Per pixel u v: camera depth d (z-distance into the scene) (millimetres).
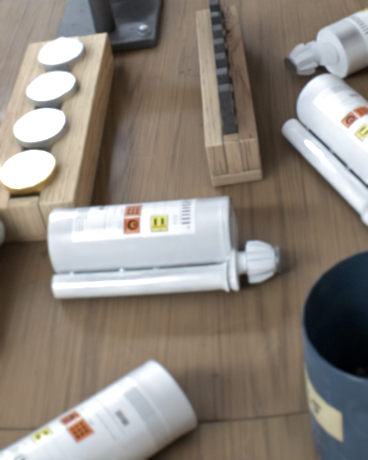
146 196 732
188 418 491
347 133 687
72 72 851
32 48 908
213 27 783
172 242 620
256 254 614
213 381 550
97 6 948
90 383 564
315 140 726
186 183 738
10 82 935
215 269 614
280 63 876
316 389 437
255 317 594
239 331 585
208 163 757
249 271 610
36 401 555
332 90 728
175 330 596
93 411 481
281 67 869
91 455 461
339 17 935
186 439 511
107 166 777
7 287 660
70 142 749
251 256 614
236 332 585
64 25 1002
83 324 614
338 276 477
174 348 581
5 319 629
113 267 635
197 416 526
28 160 722
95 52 877
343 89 728
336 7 955
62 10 1064
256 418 519
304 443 492
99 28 963
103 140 813
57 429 473
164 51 936
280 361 555
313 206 685
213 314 603
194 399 539
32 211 687
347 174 679
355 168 679
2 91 921
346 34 808
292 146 757
